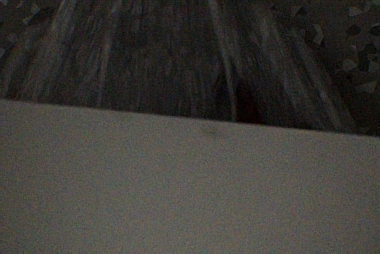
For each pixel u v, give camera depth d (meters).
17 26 0.189
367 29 0.191
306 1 0.189
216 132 0.051
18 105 0.051
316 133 0.052
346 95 0.196
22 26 0.189
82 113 0.051
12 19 0.189
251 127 0.052
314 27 0.191
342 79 0.195
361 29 0.191
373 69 0.194
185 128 0.051
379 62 0.194
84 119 0.050
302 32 0.191
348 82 0.195
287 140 0.051
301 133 0.052
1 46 0.190
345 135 0.052
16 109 0.051
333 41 0.192
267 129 0.052
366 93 0.196
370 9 0.190
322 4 0.189
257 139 0.050
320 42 0.192
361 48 0.193
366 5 0.190
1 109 0.050
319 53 0.193
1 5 0.187
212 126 0.051
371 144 0.051
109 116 0.051
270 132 0.051
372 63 0.194
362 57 0.193
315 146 0.050
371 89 0.196
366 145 0.051
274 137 0.051
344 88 0.196
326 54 0.193
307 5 0.189
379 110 0.197
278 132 0.052
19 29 0.189
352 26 0.191
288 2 0.189
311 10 0.190
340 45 0.192
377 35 0.192
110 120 0.051
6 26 0.189
